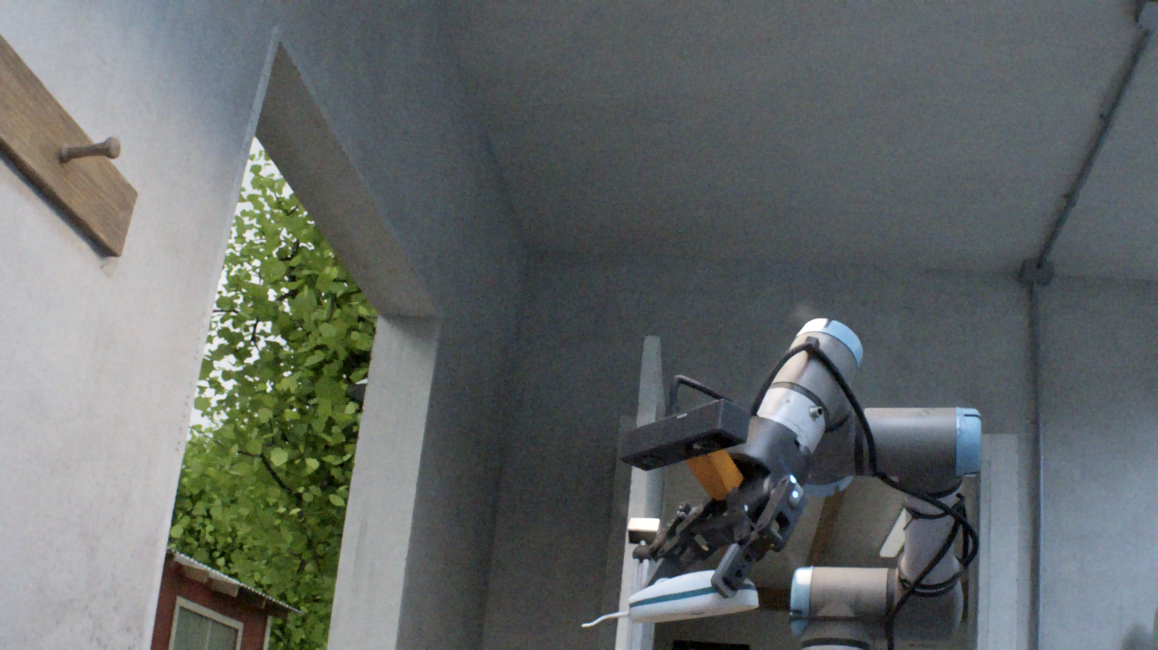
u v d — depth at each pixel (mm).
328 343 21655
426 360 2878
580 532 3613
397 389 2858
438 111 2814
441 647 3048
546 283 3938
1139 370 3599
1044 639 3324
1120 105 2768
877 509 6815
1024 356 3664
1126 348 3632
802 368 1023
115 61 1363
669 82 2986
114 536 1415
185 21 1536
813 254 3813
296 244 25427
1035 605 3366
